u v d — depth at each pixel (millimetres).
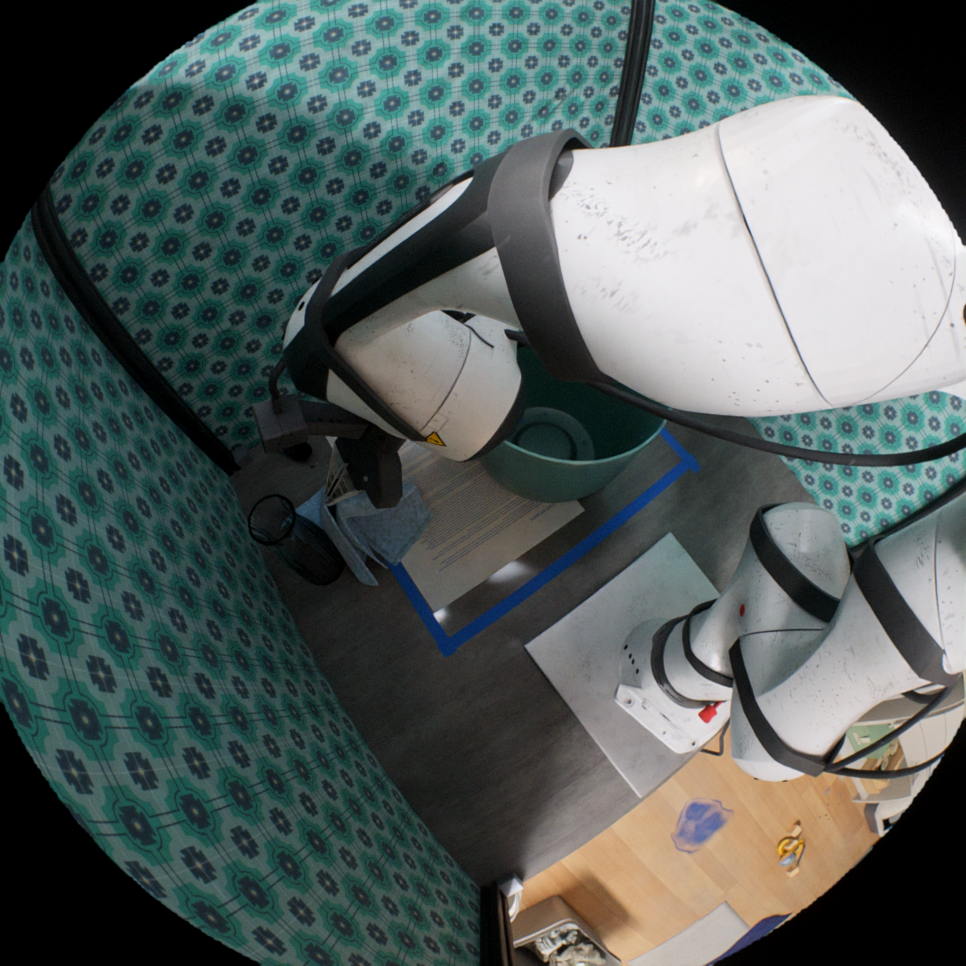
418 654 641
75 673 156
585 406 789
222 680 333
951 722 450
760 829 1036
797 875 881
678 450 791
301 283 581
